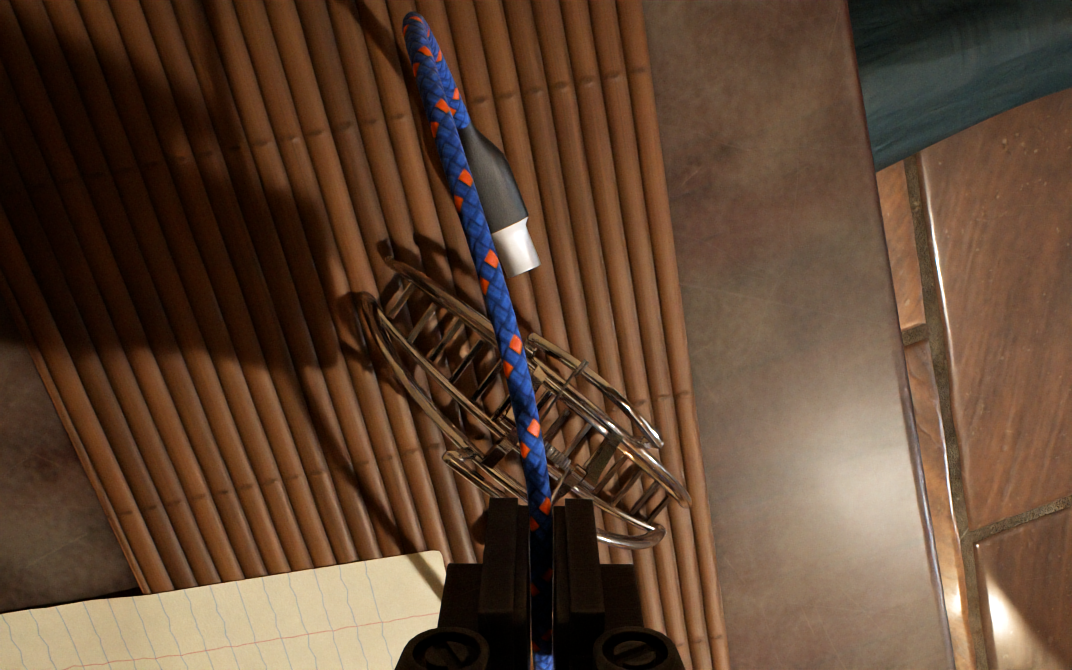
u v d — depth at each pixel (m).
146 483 0.247
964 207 1.024
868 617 0.305
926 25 0.869
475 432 0.254
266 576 0.263
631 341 0.249
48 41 0.201
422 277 0.217
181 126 0.212
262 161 0.218
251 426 0.244
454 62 0.214
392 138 0.219
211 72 0.208
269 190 0.221
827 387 0.267
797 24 0.224
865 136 0.239
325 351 0.239
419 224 0.229
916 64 0.868
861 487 0.283
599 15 0.214
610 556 0.277
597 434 0.259
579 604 0.131
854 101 0.234
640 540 0.255
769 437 0.271
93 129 0.210
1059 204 1.039
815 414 0.270
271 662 0.275
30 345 0.228
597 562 0.142
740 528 0.283
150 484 0.247
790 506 0.282
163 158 0.214
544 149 0.225
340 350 0.239
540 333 0.245
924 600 0.305
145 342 0.231
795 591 0.296
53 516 0.251
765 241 0.246
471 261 0.234
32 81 0.204
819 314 0.257
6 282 0.221
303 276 0.230
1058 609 1.289
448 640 0.129
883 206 1.011
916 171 1.002
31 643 0.265
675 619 0.290
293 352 0.238
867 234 0.249
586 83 0.220
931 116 0.920
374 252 0.230
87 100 0.207
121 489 0.247
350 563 0.265
